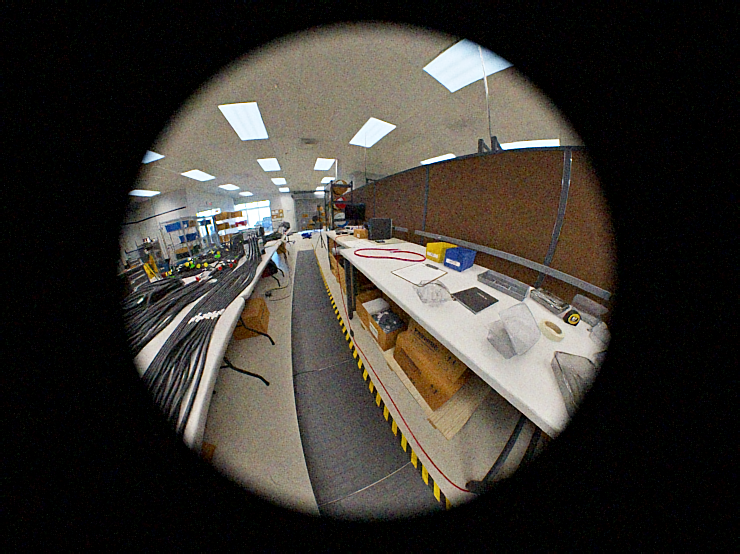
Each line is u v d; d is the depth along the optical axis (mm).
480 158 762
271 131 1718
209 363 300
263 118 1306
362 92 1137
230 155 2028
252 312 1213
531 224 593
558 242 458
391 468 387
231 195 5667
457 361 518
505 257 769
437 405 568
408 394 824
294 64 575
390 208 2000
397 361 952
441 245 1144
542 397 136
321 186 7712
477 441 429
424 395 675
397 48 482
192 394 178
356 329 1475
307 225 9105
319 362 1069
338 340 1318
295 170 4263
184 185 2331
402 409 725
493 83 570
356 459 437
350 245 1463
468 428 522
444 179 1119
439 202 1248
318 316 1639
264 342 1184
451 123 1567
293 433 530
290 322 1507
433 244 1087
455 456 389
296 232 9403
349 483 311
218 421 424
